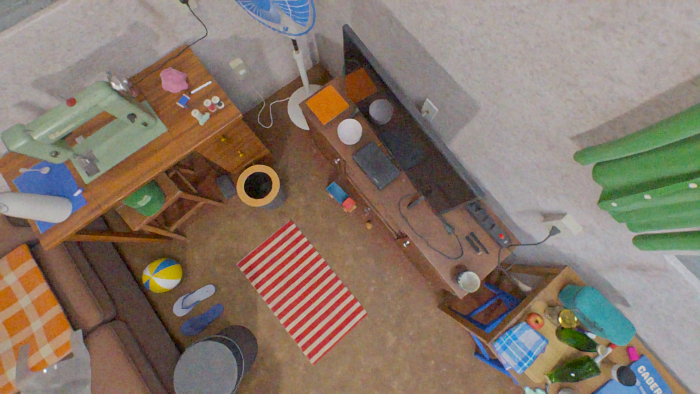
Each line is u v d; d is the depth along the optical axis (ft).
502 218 4.667
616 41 1.894
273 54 5.871
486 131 3.579
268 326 5.791
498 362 4.896
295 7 3.501
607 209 2.498
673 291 2.822
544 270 4.224
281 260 6.056
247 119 6.761
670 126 1.766
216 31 4.620
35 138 3.139
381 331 5.801
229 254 6.086
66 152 3.486
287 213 6.293
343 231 6.225
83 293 4.556
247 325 5.789
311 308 5.859
